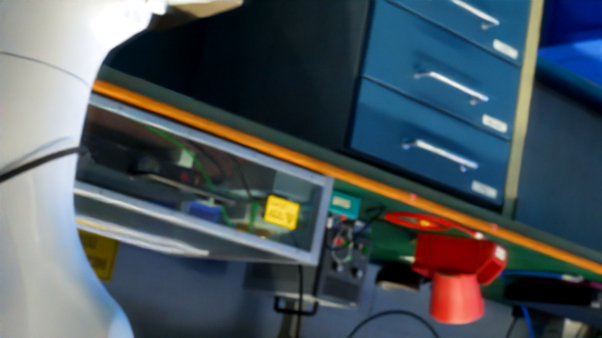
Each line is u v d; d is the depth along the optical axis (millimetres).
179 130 1715
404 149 2031
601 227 3504
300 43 2164
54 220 769
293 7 2217
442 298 2192
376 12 2014
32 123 769
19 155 763
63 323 741
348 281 2395
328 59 2079
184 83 2667
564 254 2181
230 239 1770
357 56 2012
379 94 2005
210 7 1976
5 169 758
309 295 2364
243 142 1773
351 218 2010
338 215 2020
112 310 766
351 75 2011
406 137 2035
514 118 2260
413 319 3023
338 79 2038
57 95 782
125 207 1669
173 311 2612
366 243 2431
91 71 814
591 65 2668
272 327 2763
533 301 2486
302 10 2190
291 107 2129
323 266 2357
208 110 1783
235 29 2364
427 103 2073
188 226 1725
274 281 2465
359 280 2414
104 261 2520
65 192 788
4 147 761
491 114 2165
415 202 1962
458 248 2192
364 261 2425
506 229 2091
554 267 2312
